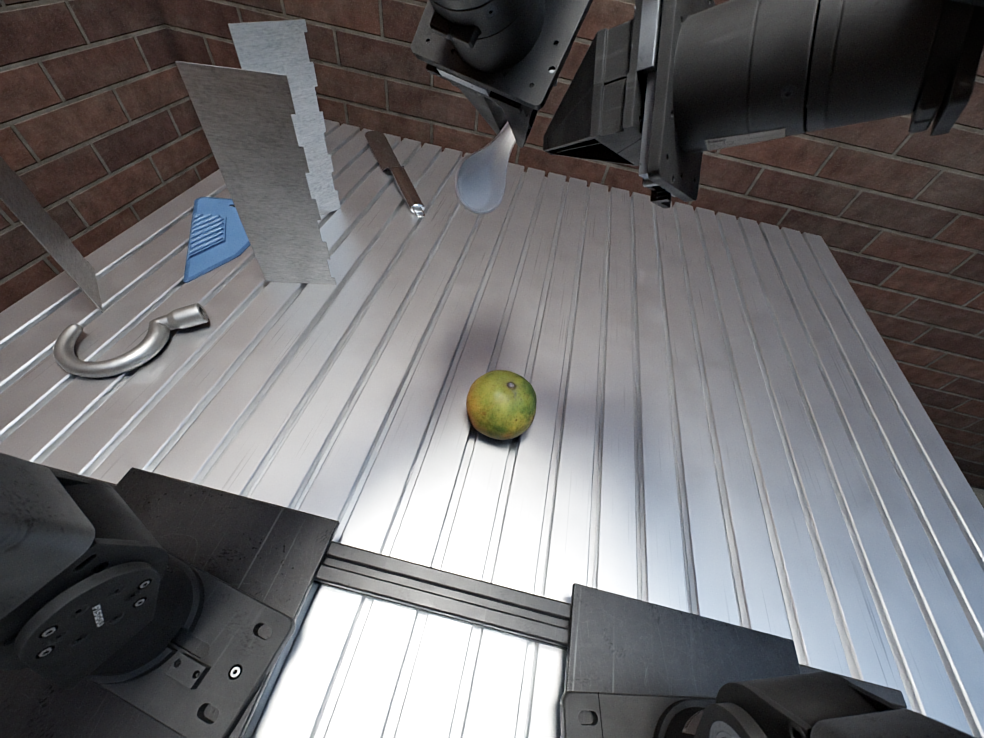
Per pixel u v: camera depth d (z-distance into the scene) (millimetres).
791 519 436
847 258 953
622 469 446
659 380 538
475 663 320
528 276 641
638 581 385
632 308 645
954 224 851
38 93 702
